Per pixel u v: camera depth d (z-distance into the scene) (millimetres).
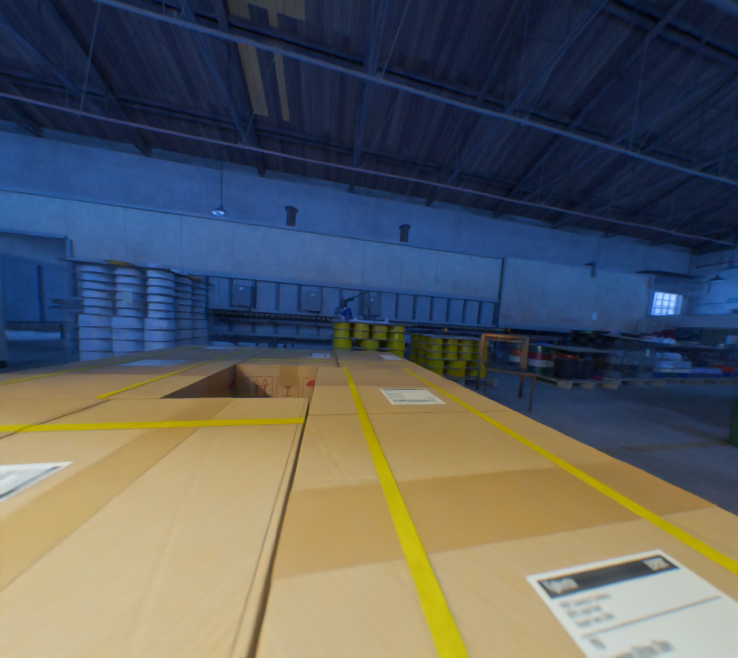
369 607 83
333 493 137
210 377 393
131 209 3438
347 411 268
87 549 97
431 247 4402
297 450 187
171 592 84
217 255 3723
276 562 96
